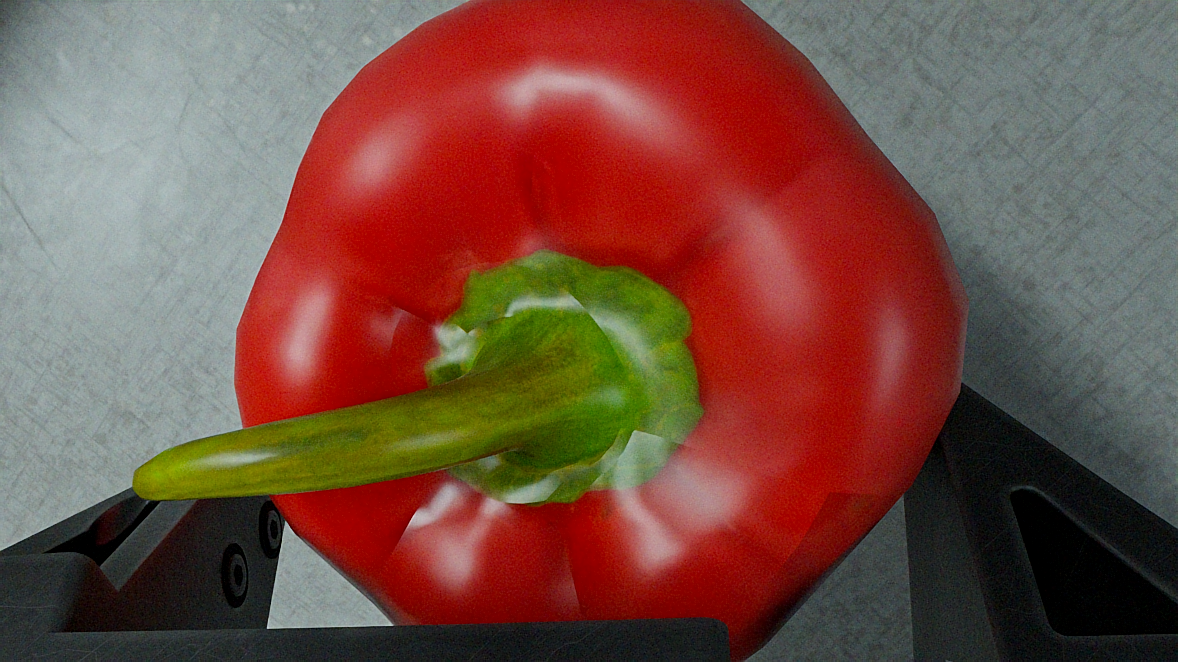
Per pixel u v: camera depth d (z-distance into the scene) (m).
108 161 0.238
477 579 0.112
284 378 0.112
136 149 0.236
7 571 0.099
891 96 0.191
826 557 0.097
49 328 0.256
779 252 0.086
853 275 0.083
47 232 0.248
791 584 0.099
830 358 0.086
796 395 0.089
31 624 0.094
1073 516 0.089
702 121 0.084
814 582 0.100
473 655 0.076
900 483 0.093
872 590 0.224
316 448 0.092
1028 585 0.087
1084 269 0.191
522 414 0.096
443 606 0.114
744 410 0.093
